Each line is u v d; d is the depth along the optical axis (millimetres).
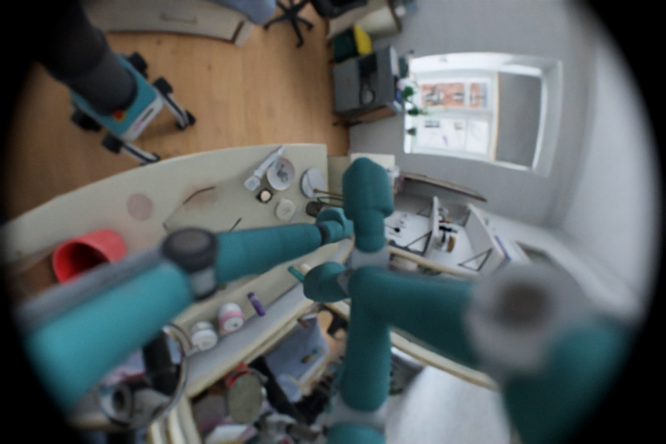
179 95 406
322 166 516
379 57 807
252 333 284
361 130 1666
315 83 1113
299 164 431
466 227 680
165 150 461
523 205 638
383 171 51
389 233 741
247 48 549
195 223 235
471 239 558
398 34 759
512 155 694
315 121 1282
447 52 602
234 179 288
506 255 272
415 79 1079
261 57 654
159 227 171
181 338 155
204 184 235
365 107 1161
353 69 994
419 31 625
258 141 920
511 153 696
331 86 1280
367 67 1068
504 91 507
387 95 948
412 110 1127
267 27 521
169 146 472
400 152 1404
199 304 220
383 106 1039
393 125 1373
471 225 604
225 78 561
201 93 498
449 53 597
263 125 906
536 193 516
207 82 493
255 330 294
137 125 197
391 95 936
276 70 788
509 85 441
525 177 572
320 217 87
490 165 799
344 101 1219
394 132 1401
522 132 539
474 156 1040
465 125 1000
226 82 579
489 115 754
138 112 173
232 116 709
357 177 51
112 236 84
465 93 844
